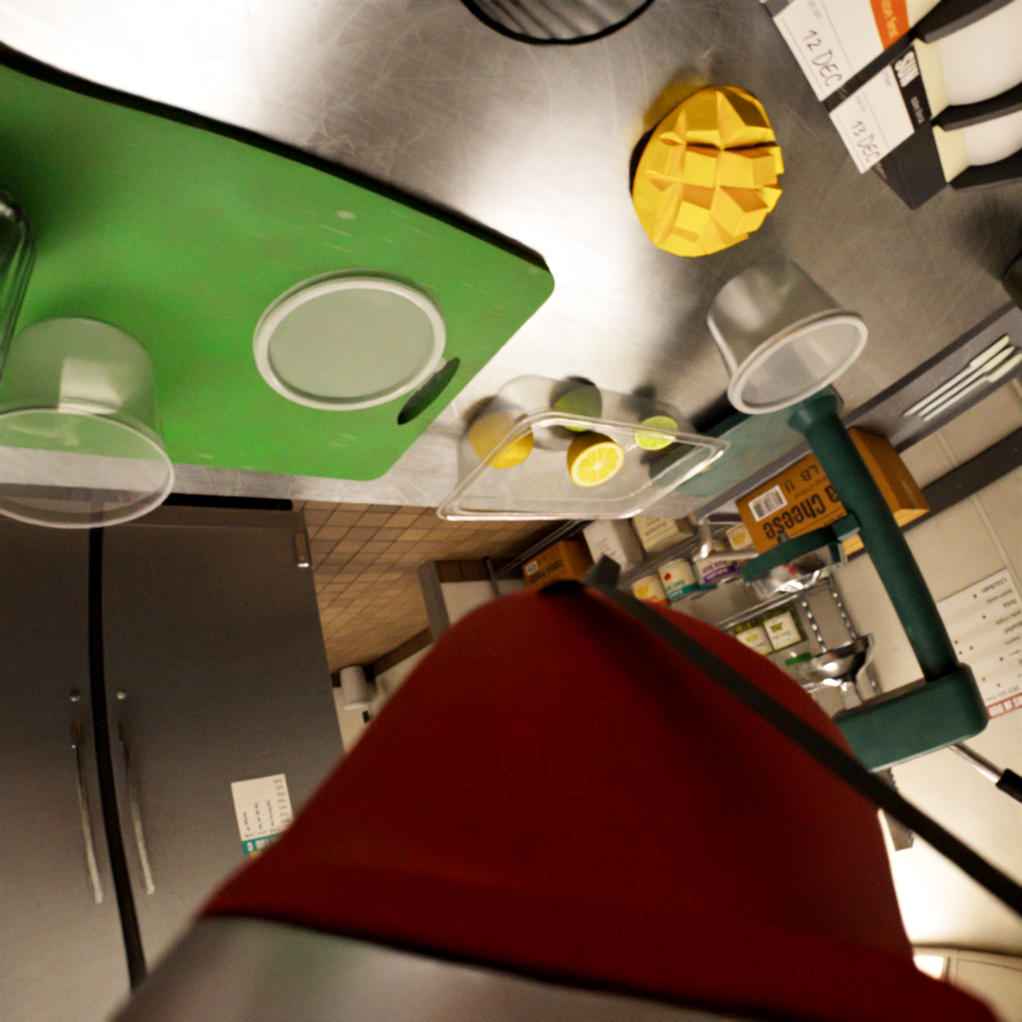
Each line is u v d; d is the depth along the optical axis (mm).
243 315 287
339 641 4574
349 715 5626
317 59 188
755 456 683
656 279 374
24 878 999
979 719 415
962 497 1925
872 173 317
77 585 1462
